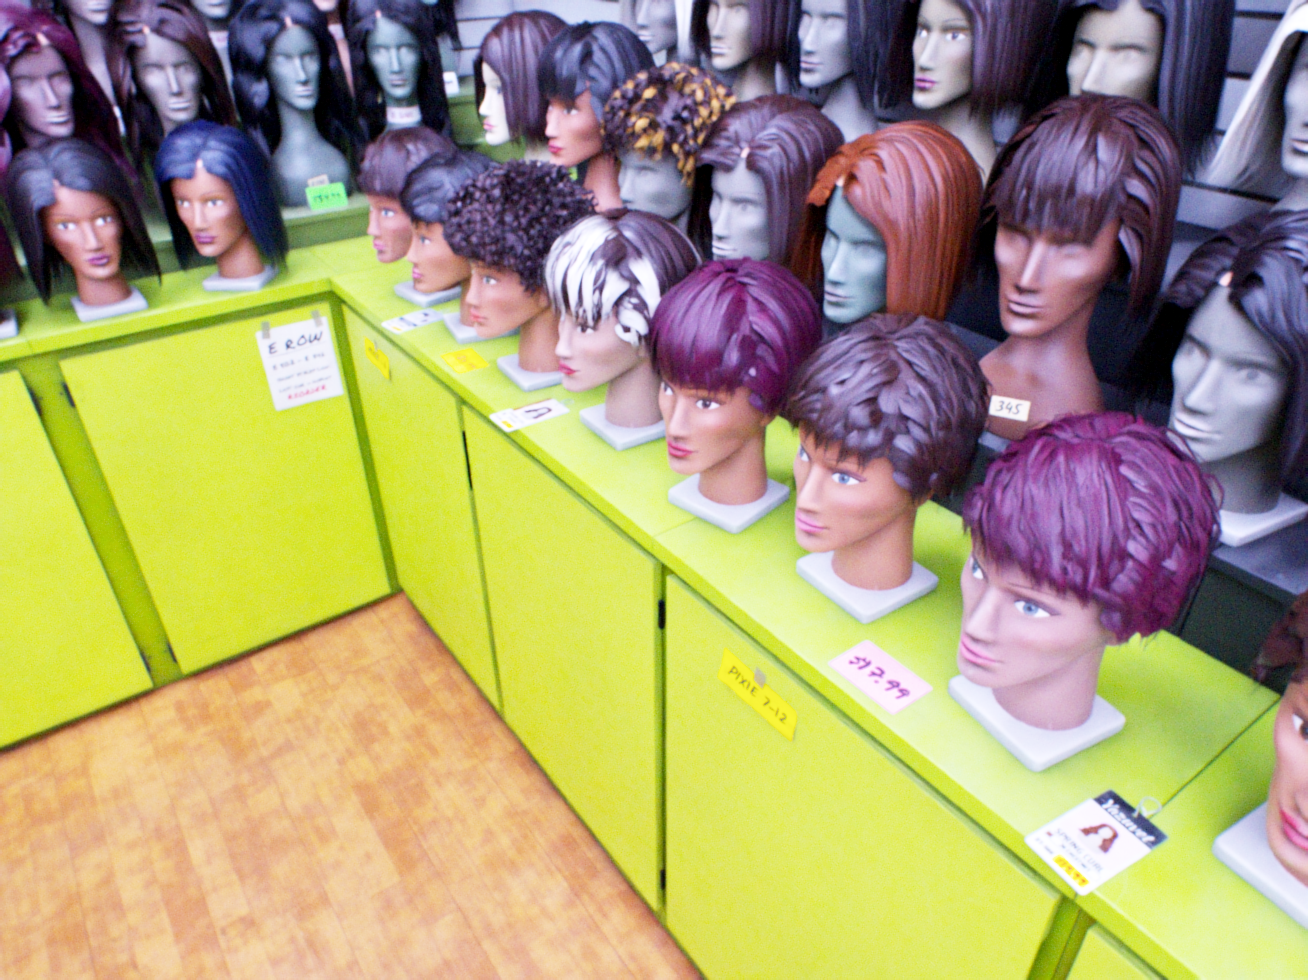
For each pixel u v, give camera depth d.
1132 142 0.902
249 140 1.825
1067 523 0.687
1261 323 0.788
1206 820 0.792
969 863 0.870
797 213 1.281
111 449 1.873
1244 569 0.897
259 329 1.943
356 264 2.042
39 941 1.661
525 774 1.974
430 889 1.744
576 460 1.313
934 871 0.919
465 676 2.227
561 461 1.311
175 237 1.880
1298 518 0.958
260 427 2.039
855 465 0.893
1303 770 0.631
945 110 1.462
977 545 0.770
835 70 1.541
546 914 1.700
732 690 1.136
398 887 1.748
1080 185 0.900
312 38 2.007
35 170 1.610
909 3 1.404
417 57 2.144
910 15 1.426
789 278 1.048
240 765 1.999
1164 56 1.121
